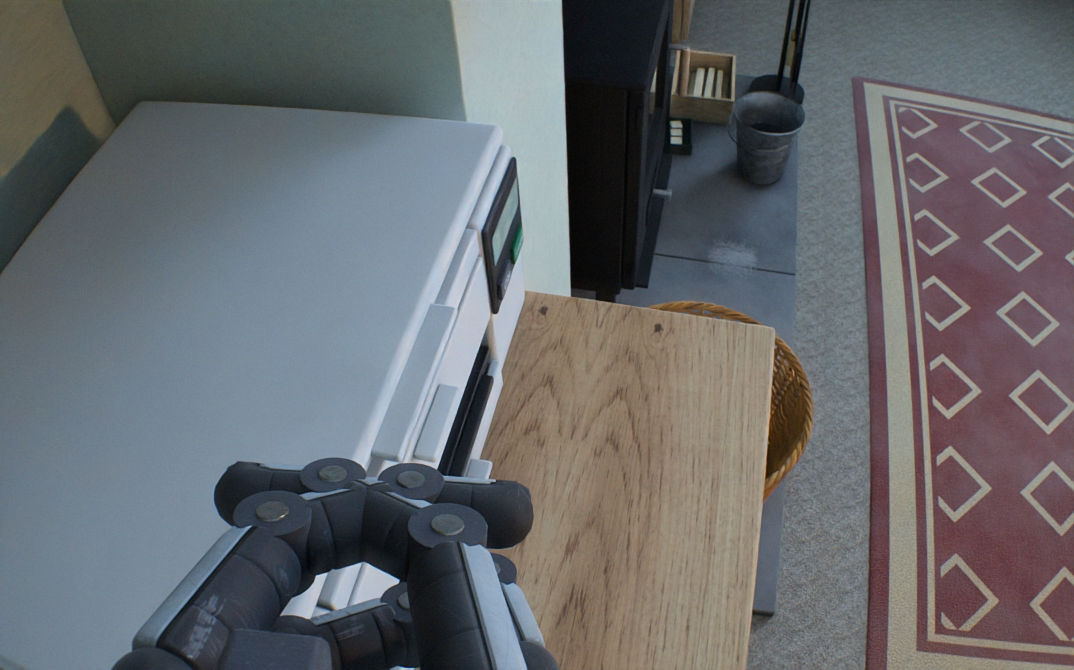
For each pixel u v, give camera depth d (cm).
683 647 49.9
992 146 195.6
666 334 66.0
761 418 60.6
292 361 42.2
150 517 36.5
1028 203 181.5
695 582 52.7
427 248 47.1
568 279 119.2
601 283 148.5
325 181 51.4
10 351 43.5
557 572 53.6
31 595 33.7
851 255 172.5
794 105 177.9
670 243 173.6
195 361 42.4
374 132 54.5
